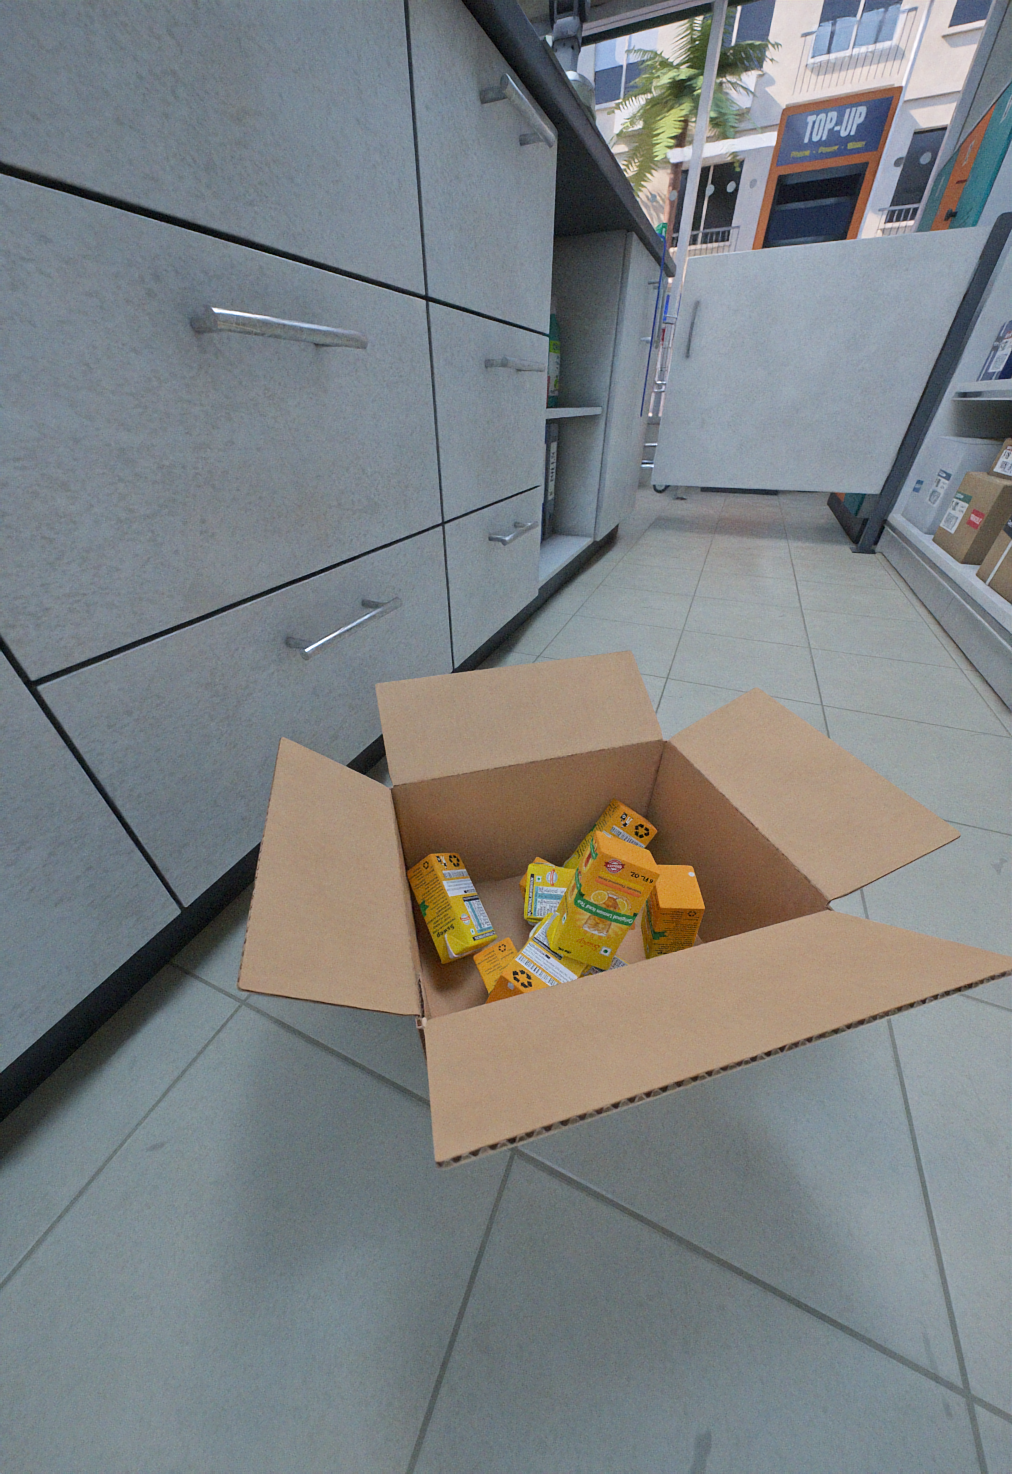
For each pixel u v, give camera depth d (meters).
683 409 1.855
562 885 0.466
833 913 0.341
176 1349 0.306
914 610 1.355
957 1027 0.457
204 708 0.420
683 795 0.512
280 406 0.418
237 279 0.361
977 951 0.255
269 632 0.465
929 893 0.581
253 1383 0.295
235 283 0.360
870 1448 0.274
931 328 1.501
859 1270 0.331
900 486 1.823
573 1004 0.276
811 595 1.467
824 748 0.431
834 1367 0.298
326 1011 0.475
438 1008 0.468
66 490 0.298
